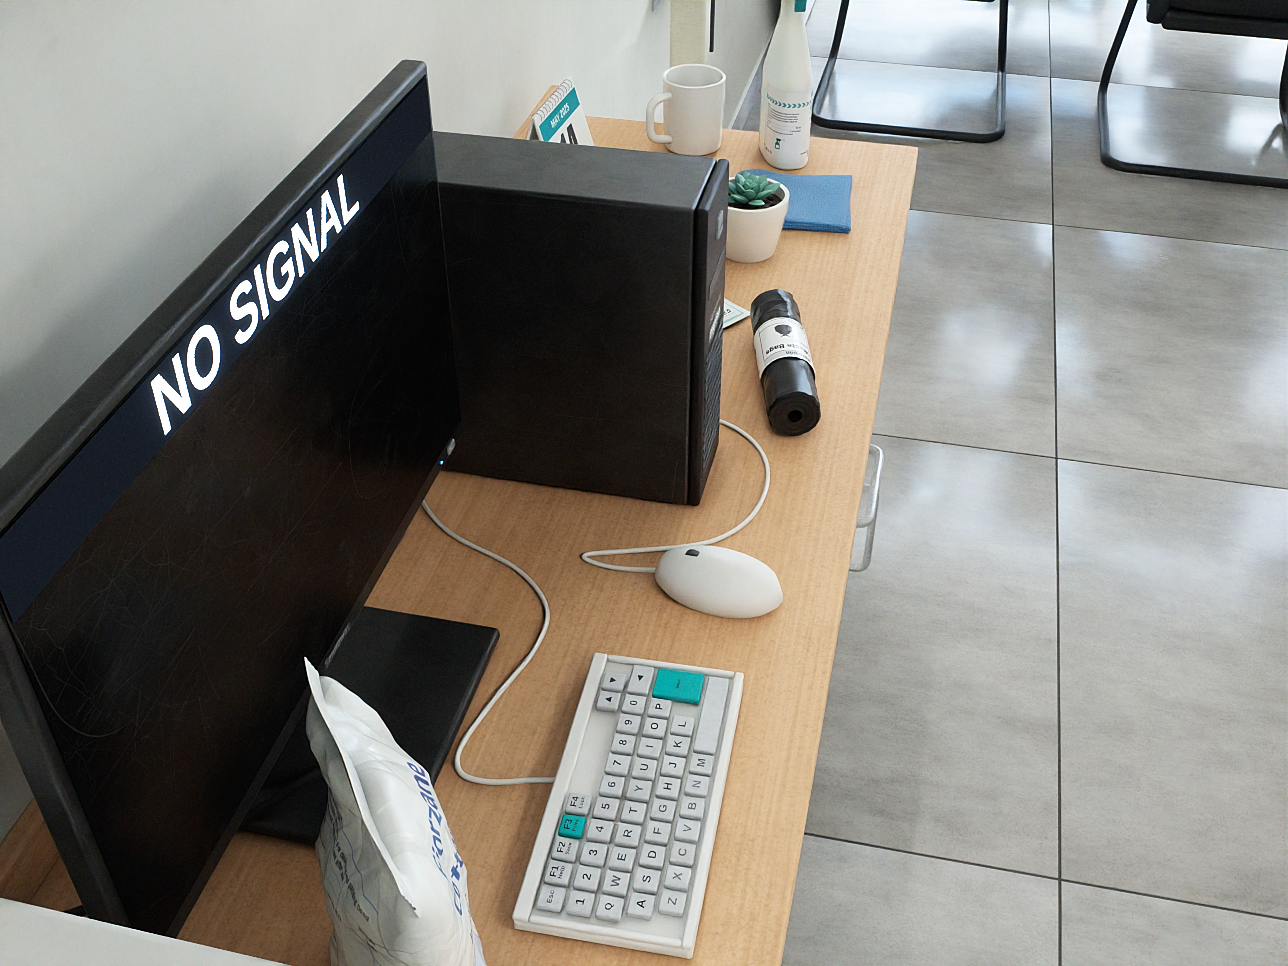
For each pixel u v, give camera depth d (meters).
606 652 1.052
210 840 0.790
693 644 1.058
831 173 1.710
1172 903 1.729
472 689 1.005
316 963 0.840
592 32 2.009
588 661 1.044
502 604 1.094
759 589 1.068
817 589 1.107
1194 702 2.001
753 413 1.301
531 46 1.728
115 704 0.667
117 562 0.652
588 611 1.088
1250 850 1.793
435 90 1.425
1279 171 3.410
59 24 0.808
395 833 0.656
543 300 1.087
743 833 0.917
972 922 1.710
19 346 0.815
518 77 1.694
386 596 1.102
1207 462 2.459
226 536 0.758
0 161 0.774
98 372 0.641
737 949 0.847
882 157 1.747
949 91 3.808
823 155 1.752
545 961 0.841
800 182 1.670
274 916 0.866
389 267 0.936
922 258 3.053
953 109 3.709
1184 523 2.324
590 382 1.126
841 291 1.481
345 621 0.951
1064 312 2.870
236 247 0.737
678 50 1.831
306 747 0.959
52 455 0.592
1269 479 2.420
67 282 0.853
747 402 1.315
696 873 0.871
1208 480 2.418
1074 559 2.252
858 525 1.364
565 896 0.863
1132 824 1.828
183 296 0.696
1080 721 1.973
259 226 0.756
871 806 1.855
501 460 1.201
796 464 1.238
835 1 4.395
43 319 0.834
